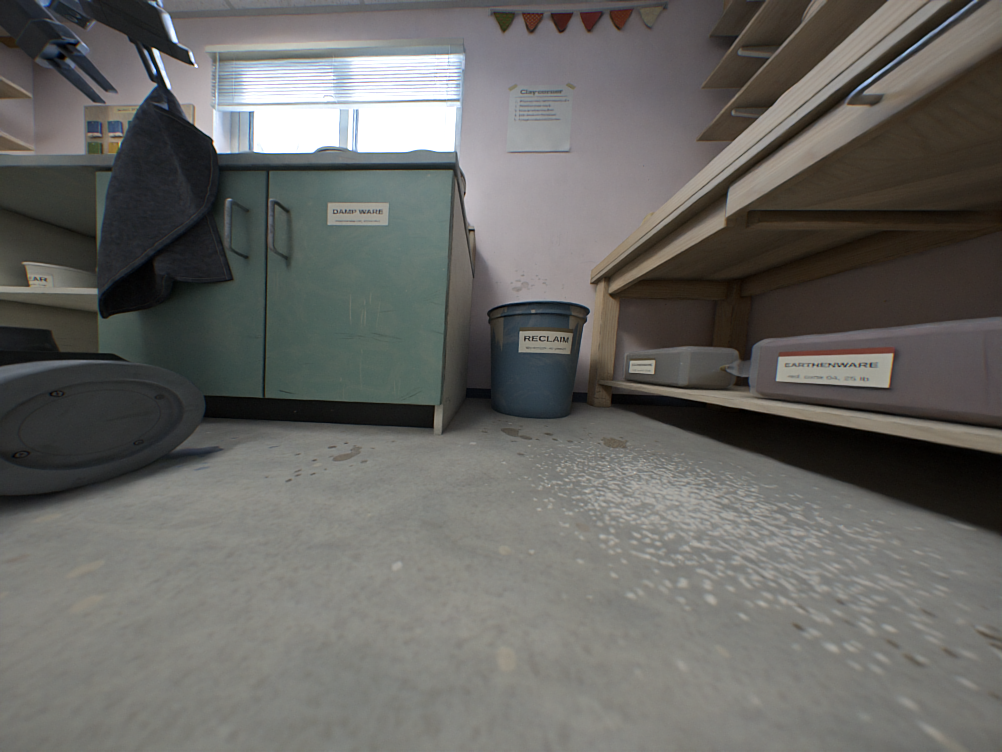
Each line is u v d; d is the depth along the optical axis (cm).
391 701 10.8
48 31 40.2
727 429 64.8
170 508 23.7
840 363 33.5
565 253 103.2
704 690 11.5
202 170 44.9
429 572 17.5
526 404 69.8
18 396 22.3
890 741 10.1
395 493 27.8
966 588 17.7
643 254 72.2
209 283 49.3
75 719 9.9
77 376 25.5
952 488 34.0
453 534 21.4
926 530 24.3
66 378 24.9
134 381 30.5
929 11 23.5
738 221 55.9
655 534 22.3
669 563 19.0
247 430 49.4
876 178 35.5
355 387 48.7
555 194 102.4
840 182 36.4
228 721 10.0
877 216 44.3
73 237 75.8
